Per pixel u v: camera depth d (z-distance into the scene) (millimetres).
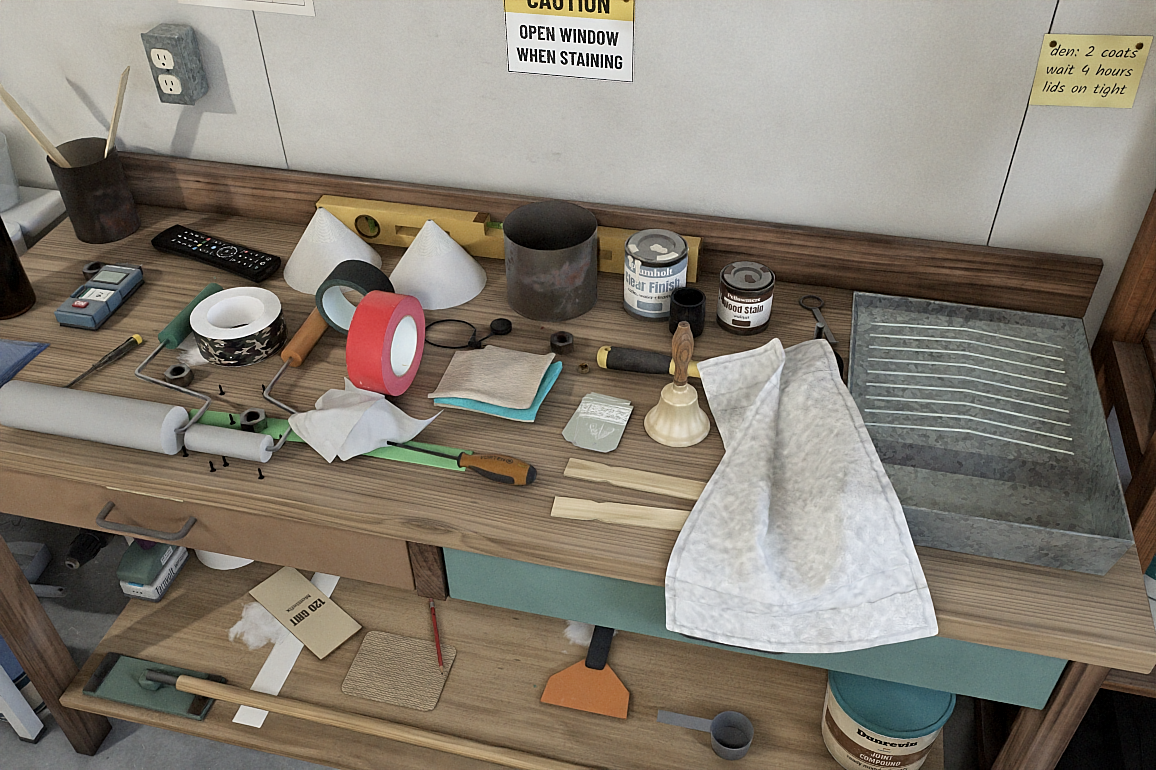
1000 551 1085
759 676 1760
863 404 1248
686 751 1654
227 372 1359
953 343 1311
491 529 1138
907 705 1535
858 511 1068
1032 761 1207
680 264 1385
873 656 1158
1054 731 1161
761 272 1389
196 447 1222
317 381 1341
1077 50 1223
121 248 1600
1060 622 1031
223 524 1296
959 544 1092
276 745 1672
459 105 1469
